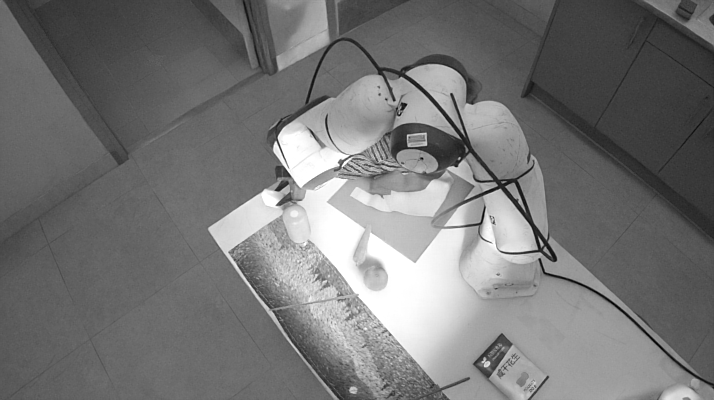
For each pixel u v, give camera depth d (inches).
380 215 51.38
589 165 90.03
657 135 76.40
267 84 102.61
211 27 114.44
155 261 79.43
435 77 28.18
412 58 106.80
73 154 81.29
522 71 104.58
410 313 45.39
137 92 102.29
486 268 43.42
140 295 75.95
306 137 40.05
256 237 49.99
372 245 49.45
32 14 59.32
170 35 113.26
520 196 30.19
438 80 28.04
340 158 41.36
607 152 91.48
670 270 77.37
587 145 92.79
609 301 45.35
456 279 47.26
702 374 67.02
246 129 95.54
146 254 80.16
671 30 63.47
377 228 50.48
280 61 102.76
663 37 65.26
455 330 44.39
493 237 39.74
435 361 42.80
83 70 107.29
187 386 67.93
